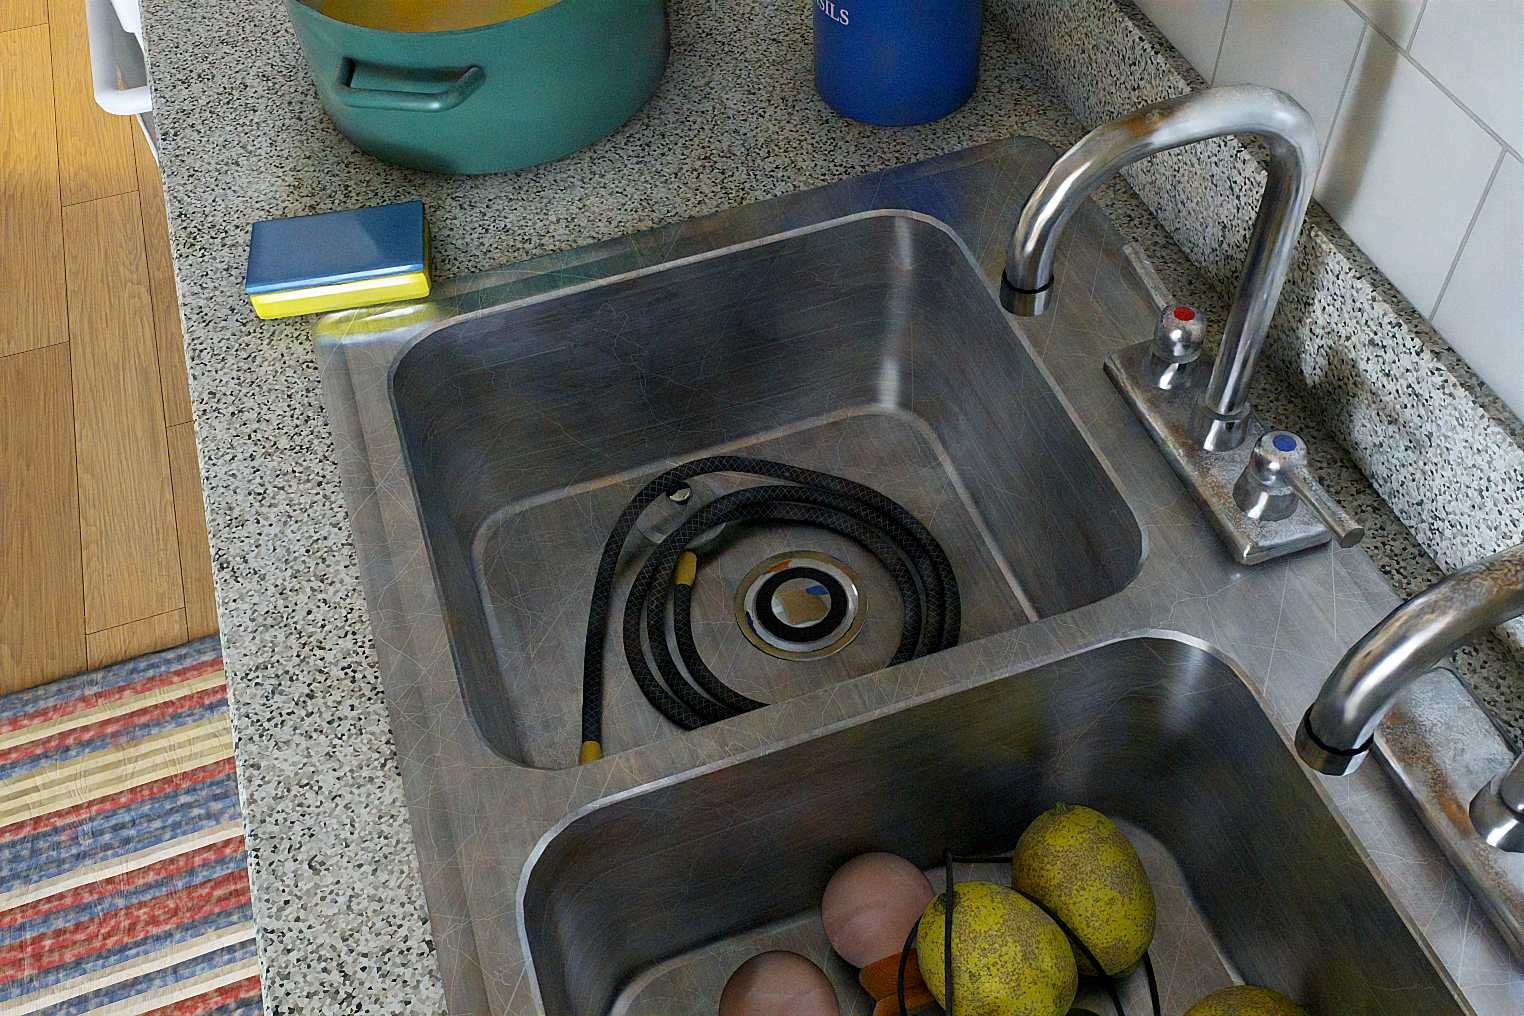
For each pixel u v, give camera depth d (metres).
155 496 2.046
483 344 0.935
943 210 0.961
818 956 0.823
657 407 1.021
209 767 1.763
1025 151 0.996
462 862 0.681
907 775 0.772
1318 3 0.754
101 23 1.403
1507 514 0.702
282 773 0.717
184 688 1.836
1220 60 0.853
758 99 1.050
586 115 0.993
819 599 0.974
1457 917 0.646
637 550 1.011
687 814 0.728
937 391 1.040
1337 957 0.708
